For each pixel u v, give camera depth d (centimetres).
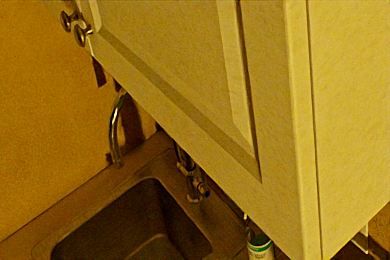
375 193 50.9
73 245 146.6
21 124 141.3
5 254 144.3
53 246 142.3
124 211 153.6
